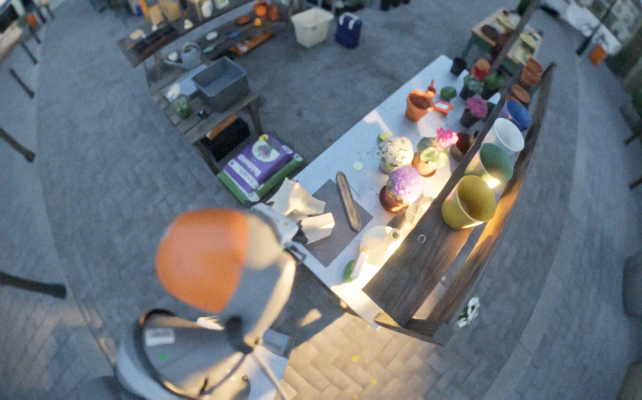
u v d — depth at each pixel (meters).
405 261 0.641
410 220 0.845
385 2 3.059
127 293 1.619
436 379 1.484
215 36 2.377
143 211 1.888
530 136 0.732
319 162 1.131
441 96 1.317
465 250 1.874
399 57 2.741
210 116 1.634
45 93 2.577
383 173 1.124
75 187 1.937
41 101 2.503
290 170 1.854
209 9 1.756
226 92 1.533
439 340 0.422
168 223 1.866
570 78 3.301
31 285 1.121
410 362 1.543
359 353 1.570
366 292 0.608
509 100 0.757
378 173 1.122
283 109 2.324
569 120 2.692
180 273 0.232
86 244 1.731
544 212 2.040
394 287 0.614
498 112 0.881
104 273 1.655
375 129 1.216
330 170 1.118
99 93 2.456
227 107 1.654
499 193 2.091
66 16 4.214
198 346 0.258
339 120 2.300
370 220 1.034
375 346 1.590
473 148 0.794
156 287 1.663
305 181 1.093
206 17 1.799
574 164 2.342
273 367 0.933
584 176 2.285
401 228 0.896
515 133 0.712
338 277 0.947
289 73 2.528
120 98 2.403
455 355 1.553
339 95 2.422
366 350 1.578
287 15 2.590
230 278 0.249
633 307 1.367
